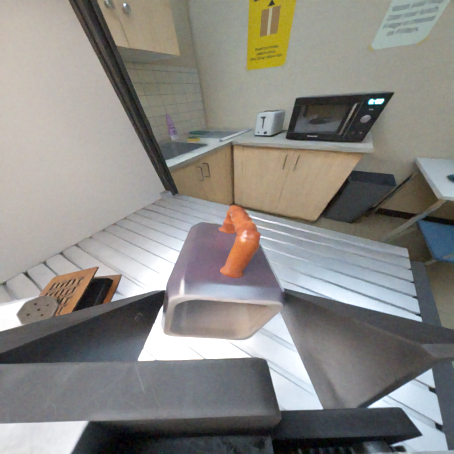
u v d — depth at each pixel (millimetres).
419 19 794
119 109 461
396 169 1317
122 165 538
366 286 362
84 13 319
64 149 406
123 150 519
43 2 295
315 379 68
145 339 89
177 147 1339
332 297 348
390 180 1290
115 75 395
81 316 55
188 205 679
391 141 1195
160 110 1251
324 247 458
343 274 400
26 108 332
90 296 376
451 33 788
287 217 1730
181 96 1346
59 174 420
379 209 1641
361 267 411
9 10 273
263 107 1379
